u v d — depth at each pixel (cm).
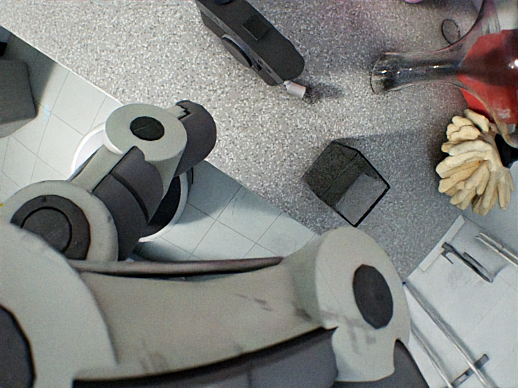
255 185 33.4
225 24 17.8
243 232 140.2
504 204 25.1
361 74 28.9
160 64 24.7
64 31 19.3
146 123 6.1
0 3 12.7
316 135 31.8
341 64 28.0
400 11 25.0
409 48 27.7
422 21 25.8
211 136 8.3
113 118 5.5
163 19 22.2
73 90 89.9
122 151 5.2
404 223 41.5
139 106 6.3
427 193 39.6
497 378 60.0
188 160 7.6
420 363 106.4
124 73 24.1
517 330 65.3
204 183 124.0
